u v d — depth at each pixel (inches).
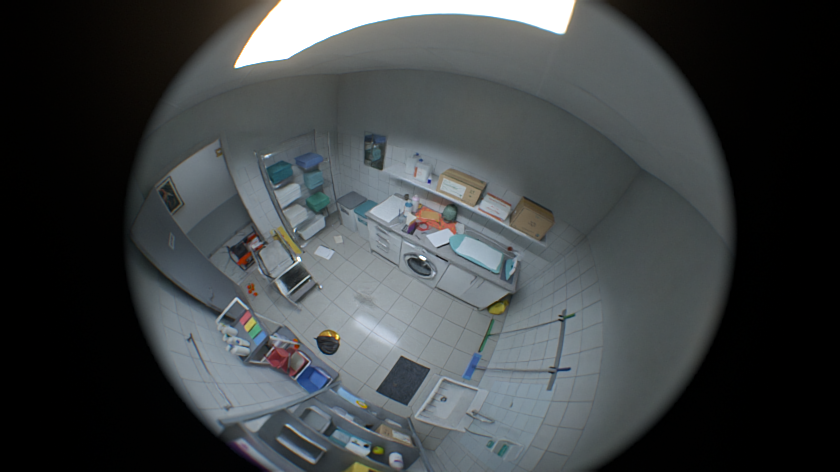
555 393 22.14
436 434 34.99
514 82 29.42
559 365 29.80
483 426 28.95
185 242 19.96
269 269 51.35
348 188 110.18
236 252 60.46
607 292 30.41
